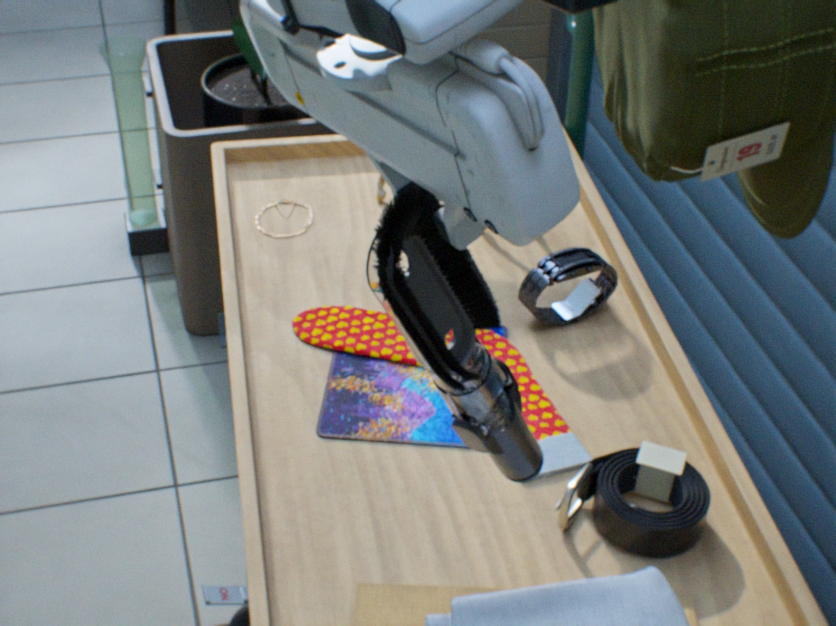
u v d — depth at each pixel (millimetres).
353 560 960
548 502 1012
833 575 1626
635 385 1129
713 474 1041
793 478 1686
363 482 1026
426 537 980
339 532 982
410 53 501
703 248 1854
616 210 2165
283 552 965
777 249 1655
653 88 673
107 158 2987
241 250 1285
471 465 1044
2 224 2756
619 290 1243
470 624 896
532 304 1161
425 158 585
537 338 1180
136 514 2083
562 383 1129
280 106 2319
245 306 1210
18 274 2610
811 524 1656
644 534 950
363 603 922
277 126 2245
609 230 1286
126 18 3606
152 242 2662
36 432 2235
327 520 992
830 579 1628
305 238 1304
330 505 1005
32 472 2156
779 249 1652
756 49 632
